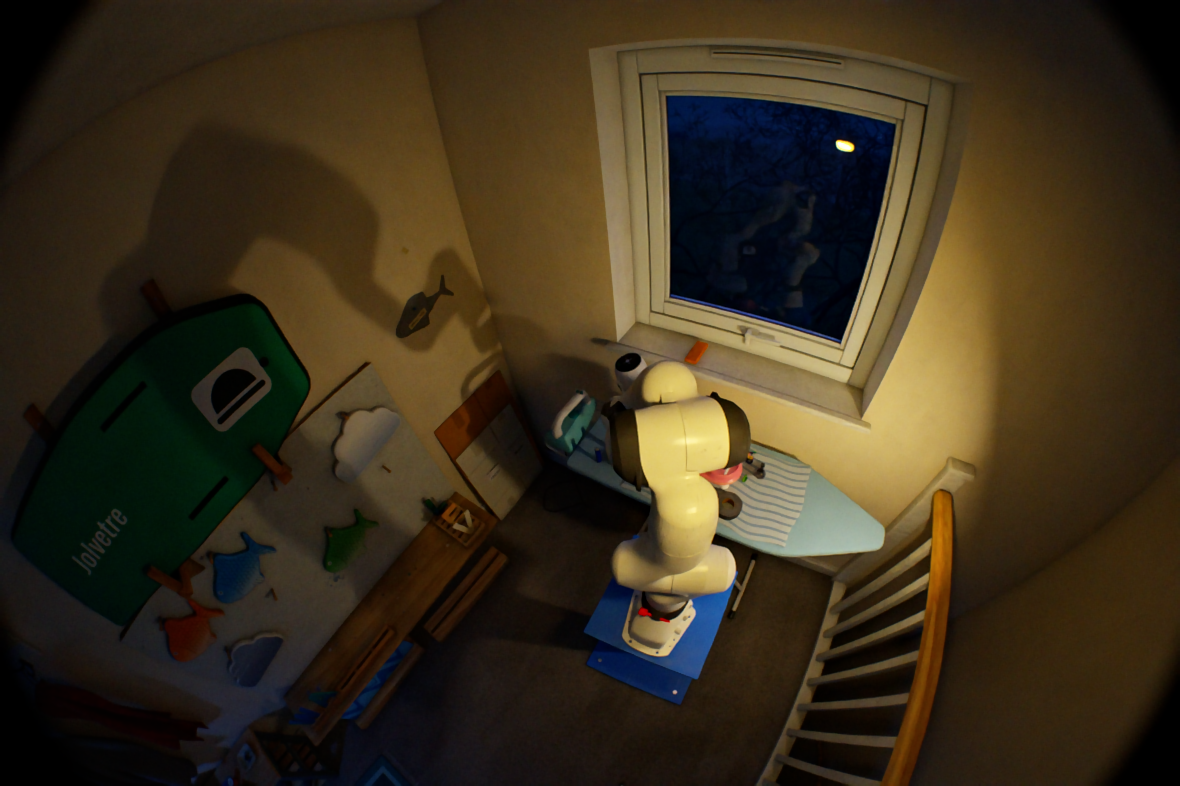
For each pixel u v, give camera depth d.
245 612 0.842
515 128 0.968
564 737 1.223
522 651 1.541
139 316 0.471
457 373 1.629
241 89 0.479
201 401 0.593
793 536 0.990
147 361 0.451
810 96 0.640
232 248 0.665
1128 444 0.349
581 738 1.216
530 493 2.215
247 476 0.728
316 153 0.769
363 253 1.052
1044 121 0.246
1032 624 0.665
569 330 1.483
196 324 0.550
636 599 0.916
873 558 1.292
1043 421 0.576
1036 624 0.642
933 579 0.717
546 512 2.112
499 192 1.180
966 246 0.535
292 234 0.814
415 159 1.071
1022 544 0.787
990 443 0.736
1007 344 0.575
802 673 1.284
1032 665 0.545
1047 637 0.545
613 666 1.452
